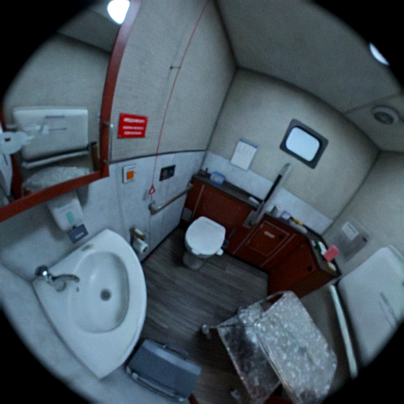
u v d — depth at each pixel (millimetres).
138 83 299
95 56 92
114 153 398
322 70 341
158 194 884
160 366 232
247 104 947
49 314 130
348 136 637
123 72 225
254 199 1265
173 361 265
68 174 186
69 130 144
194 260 1225
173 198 999
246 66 723
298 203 1149
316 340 289
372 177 582
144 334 605
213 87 723
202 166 1423
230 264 1518
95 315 268
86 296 300
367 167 627
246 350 469
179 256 1390
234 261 1579
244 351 463
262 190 1267
